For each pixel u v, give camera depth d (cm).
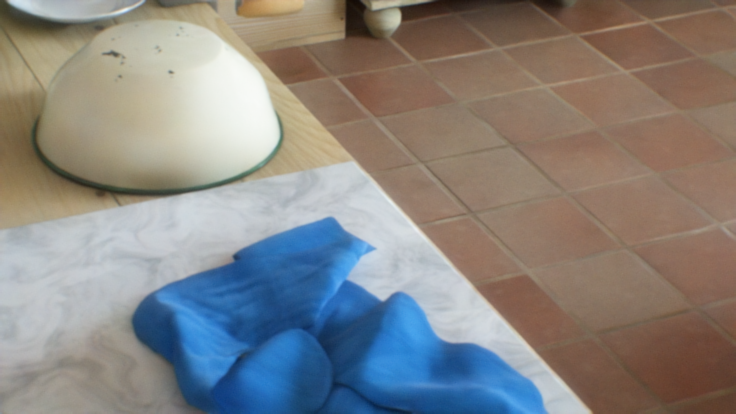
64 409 92.5
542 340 241.0
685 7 356.9
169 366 96.4
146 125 117.5
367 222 112.2
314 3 327.7
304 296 101.3
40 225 110.2
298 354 95.9
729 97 317.4
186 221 111.4
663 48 337.0
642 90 318.8
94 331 99.3
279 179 117.1
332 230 109.8
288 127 128.7
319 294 101.2
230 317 100.7
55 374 95.3
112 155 118.0
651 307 250.2
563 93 316.2
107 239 108.9
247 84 122.9
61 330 99.3
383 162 288.3
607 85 320.3
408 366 95.5
